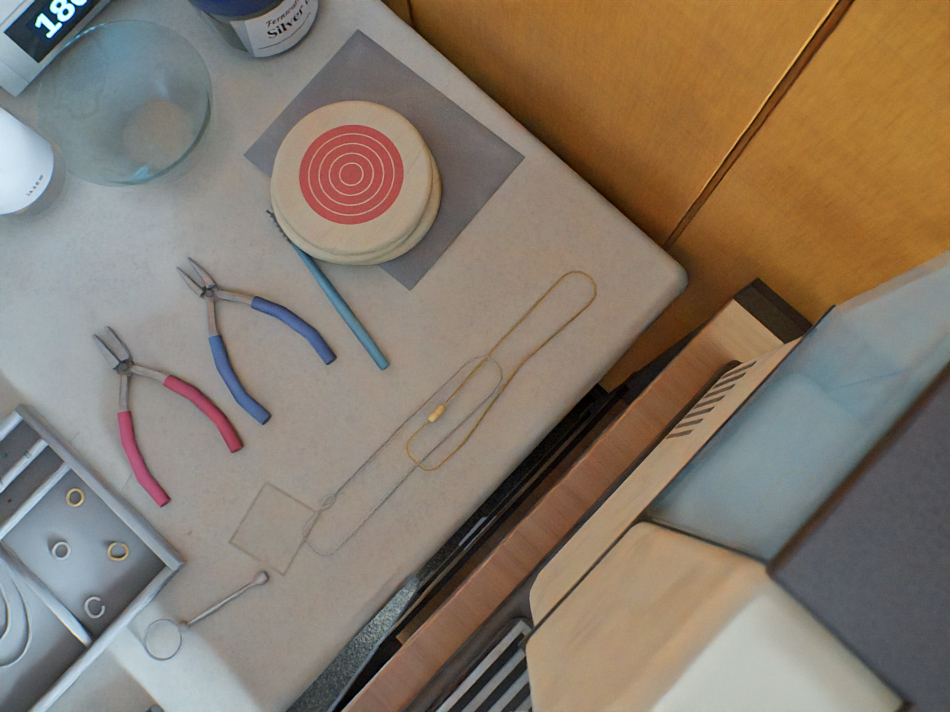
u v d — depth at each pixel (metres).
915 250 0.341
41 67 0.542
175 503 0.505
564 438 1.049
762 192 0.398
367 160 0.494
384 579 0.495
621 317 0.514
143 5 0.556
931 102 0.270
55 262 0.531
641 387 0.691
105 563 0.496
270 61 0.547
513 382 0.510
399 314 0.519
